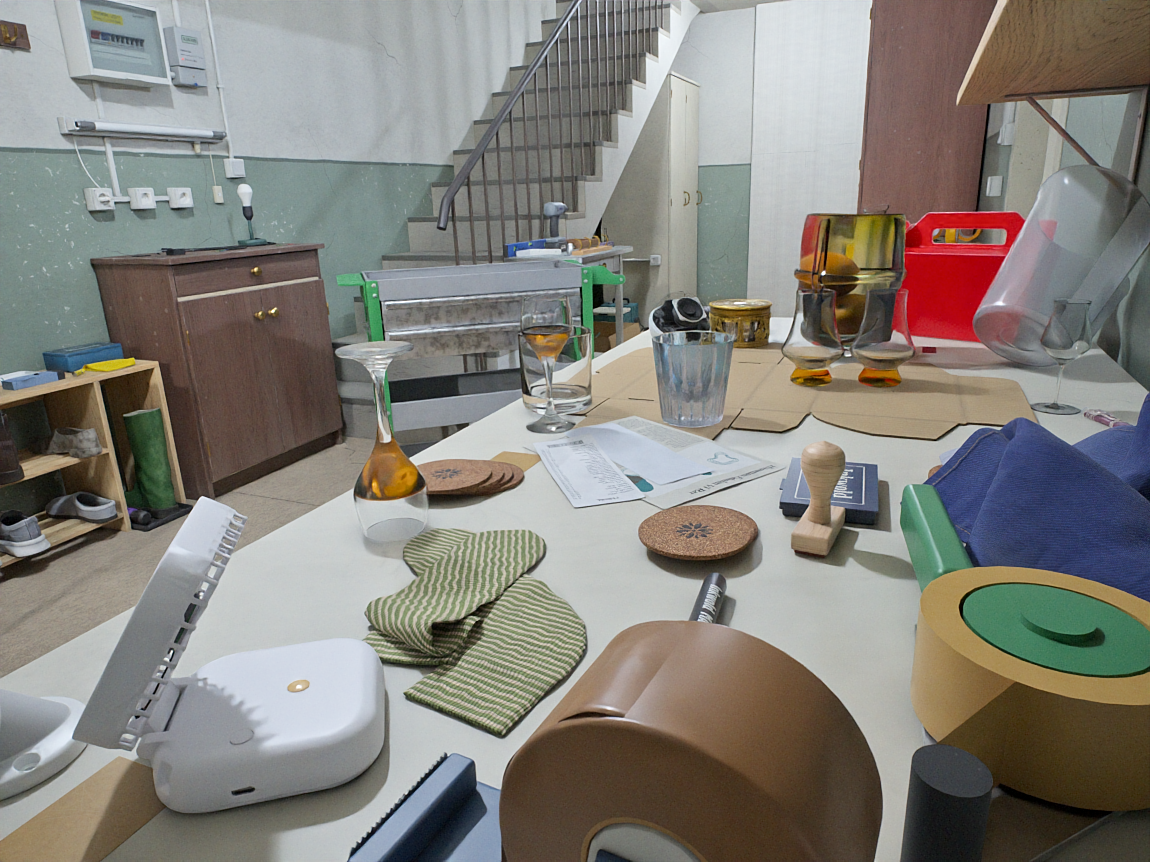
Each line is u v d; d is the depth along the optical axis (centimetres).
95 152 255.8
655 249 563.4
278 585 49.8
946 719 32.2
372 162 385.3
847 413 82.2
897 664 39.4
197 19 286.8
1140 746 28.2
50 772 33.5
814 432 77.1
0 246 231.6
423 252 410.5
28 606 201.8
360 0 367.1
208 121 295.1
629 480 65.2
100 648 43.3
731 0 542.9
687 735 17.7
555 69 490.8
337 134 360.6
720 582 45.6
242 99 308.8
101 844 29.8
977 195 395.8
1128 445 58.9
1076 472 48.8
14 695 34.6
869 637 41.8
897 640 41.4
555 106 471.2
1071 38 68.7
